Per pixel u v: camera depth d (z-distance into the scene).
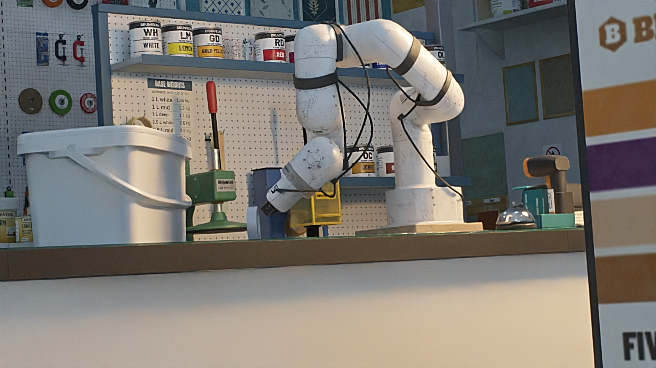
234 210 5.258
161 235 2.605
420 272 2.797
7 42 8.562
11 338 2.226
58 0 8.780
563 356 3.041
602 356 1.214
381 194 5.730
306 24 5.540
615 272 1.206
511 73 9.817
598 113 1.218
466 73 10.145
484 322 2.898
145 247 2.363
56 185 2.499
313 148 2.735
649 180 1.184
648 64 1.186
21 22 8.634
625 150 1.200
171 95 5.126
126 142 2.473
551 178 3.381
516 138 9.790
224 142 5.258
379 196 5.722
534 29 9.664
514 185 9.806
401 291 2.760
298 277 2.602
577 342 3.073
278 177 5.241
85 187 2.489
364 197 5.670
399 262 2.764
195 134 5.178
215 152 4.814
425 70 2.793
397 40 2.752
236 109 5.307
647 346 1.184
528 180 9.710
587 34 1.226
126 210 2.481
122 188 2.466
